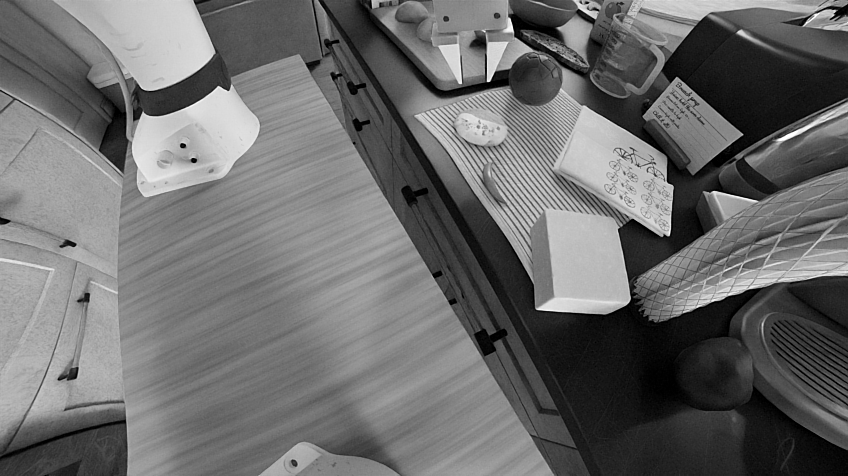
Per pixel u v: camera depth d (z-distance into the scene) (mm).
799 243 136
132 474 204
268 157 404
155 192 363
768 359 236
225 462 218
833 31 359
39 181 758
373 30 578
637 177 373
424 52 491
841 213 128
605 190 350
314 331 289
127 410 229
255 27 1597
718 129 346
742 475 207
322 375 268
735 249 174
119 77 274
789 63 330
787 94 330
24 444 571
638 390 248
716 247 190
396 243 343
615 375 257
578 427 235
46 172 784
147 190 360
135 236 331
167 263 316
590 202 363
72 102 1499
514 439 244
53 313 679
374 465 224
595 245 278
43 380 618
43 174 774
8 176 698
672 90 399
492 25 250
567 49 564
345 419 249
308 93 481
